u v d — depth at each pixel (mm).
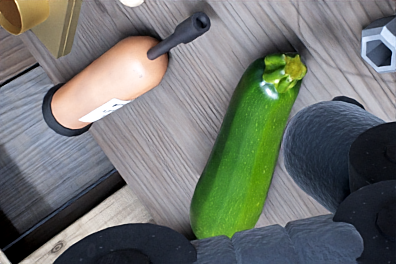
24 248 701
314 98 401
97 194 749
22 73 767
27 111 745
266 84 375
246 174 430
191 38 421
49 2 555
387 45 317
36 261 634
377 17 334
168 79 514
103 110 539
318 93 396
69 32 577
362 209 100
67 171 743
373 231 95
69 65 632
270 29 397
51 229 718
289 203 483
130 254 97
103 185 755
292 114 425
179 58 486
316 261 92
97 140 680
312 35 374
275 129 403
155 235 101
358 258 91
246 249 95
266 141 410
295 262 92
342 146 141
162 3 465
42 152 738
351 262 91
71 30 577
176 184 602
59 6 545
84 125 598
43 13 560
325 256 92
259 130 400
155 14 478
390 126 141
